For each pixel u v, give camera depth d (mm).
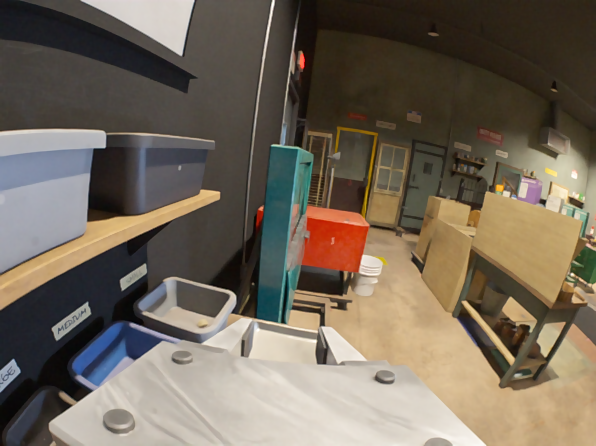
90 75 364
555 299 967
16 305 253
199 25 654
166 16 496
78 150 216
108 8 302
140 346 509
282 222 823
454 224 2768
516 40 2722
